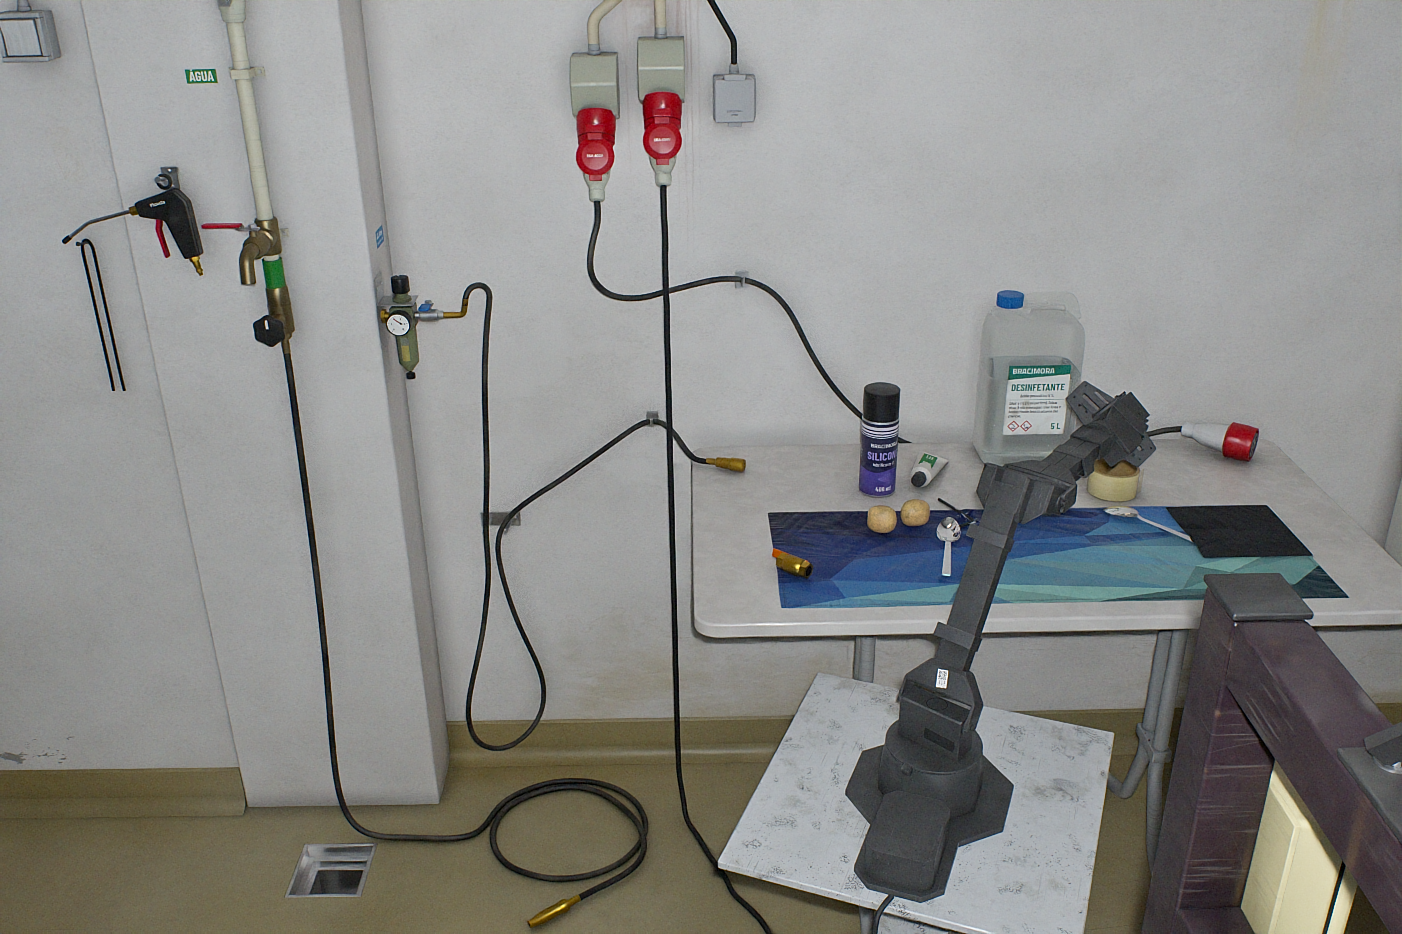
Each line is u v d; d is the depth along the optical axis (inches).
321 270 85.85
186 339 87.83
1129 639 106.90
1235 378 96.81
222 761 103.86
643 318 94.14
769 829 62.45
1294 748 29.38
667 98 84.13
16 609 97.38
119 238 85.02
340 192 83.59
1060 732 69.14
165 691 100.82
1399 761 26.59
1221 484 90.12
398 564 95.74
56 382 89.40
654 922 93.42
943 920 56.90
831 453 95.71
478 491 100.11
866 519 85.88
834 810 63.65
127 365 88.93
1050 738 68.68
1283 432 98.82
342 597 96.92
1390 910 25.33
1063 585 77.65
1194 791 35.27
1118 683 108.82
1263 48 86.36
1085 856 60.43
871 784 64.89
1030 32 85.74
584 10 84.78
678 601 104.70
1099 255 92.51
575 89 84.03
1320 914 35.57
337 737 102.57
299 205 83.92
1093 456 67.15
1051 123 88.38
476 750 110.64
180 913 94.65
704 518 86.37
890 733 64.07
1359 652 107.81
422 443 98.26
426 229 91.04
